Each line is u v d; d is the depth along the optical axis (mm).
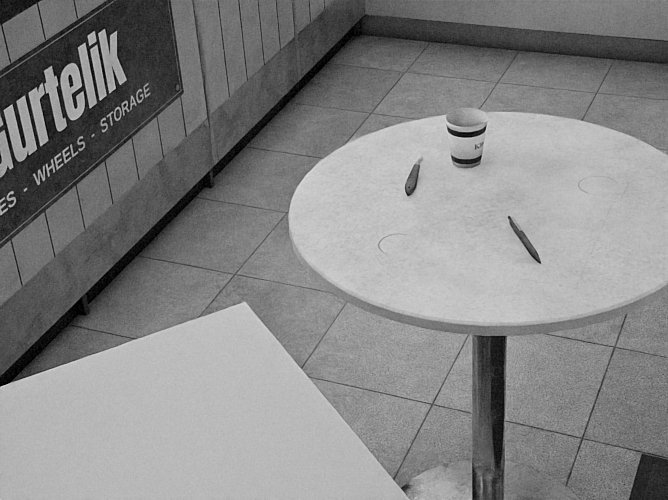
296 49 3891
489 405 2095
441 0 4269
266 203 3441
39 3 2613
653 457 2464
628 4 4016
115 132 2963
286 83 3862
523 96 3931
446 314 1657
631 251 1764
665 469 2428
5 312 2671
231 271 3147
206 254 3226
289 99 4005
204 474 1244
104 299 3072
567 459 2473
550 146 2055
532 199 1908
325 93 4048
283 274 3120
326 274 1760
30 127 2644
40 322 2801
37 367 2846
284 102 3971
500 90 3981
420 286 1719
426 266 1762
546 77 4042
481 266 1754
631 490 2389
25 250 2703
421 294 1702
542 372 2715
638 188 1916
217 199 3478
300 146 3730
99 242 2977
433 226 1857
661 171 1957
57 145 2747
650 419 2563
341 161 2056
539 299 1675
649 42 4046
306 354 2823
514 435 2542
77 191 2854
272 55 3734
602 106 3831
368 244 1824
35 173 2687
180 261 3204
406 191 1938
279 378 1371
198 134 3364
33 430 1322
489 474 2181
